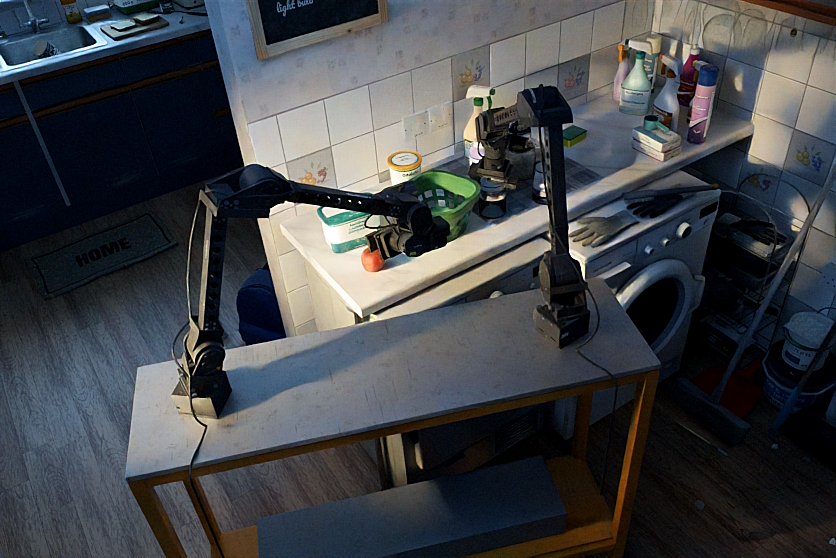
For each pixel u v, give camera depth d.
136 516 2.571
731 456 2.585
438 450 2.341
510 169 2.163
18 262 3.850
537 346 1.751
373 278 2.057
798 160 2.495
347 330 1.845
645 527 2.395
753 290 2.654
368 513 2.140
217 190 1.412
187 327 3.343
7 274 3.772
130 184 4.080
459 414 1.640
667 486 2.509
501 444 2.620
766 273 2.536
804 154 2.467
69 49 3.958
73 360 3.226
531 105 1.595
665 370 2.827
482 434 2.438
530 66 2.561
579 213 2.281
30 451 2.838
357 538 2.079
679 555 2.311
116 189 4.051
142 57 3.775
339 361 1.761
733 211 2.782
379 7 2.114
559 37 2.567
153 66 3.827
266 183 1.422
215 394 1.626
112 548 2.479
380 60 2.224
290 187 1.484
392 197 1.742
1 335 3.395
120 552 2.465
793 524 2.365
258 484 2.639
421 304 2.032
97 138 3.856
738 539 2.339
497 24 2.399
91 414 2.966
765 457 2.571
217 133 4.212
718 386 2.642
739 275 2.675
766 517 2.391
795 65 2.370
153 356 3.208
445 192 2.252
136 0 3.984
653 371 1.688
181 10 4.011
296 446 1.592
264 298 2.865
